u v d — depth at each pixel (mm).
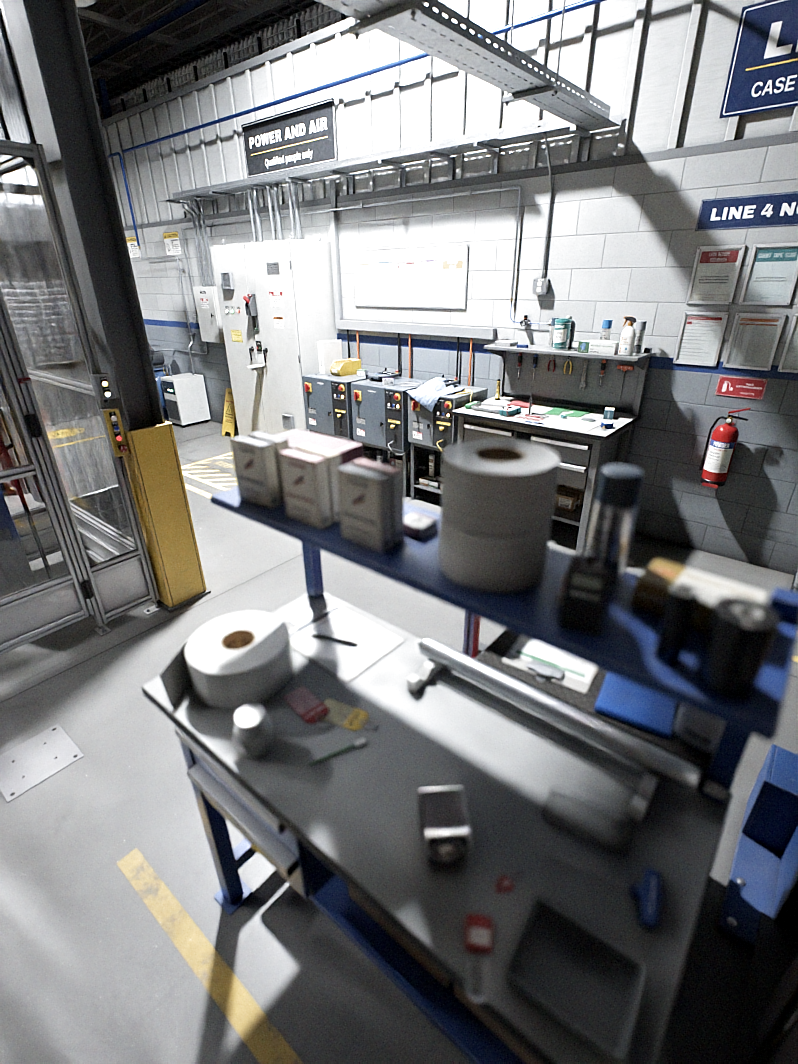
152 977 1486
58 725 2329
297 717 1176
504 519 802
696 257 3143
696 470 3566
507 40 3412
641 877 855
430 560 964
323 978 1479
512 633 1526
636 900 824
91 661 2724
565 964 746
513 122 3560
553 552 986
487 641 2834
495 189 3729
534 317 3907
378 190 4403
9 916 1634
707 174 2985
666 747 1152
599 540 841
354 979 1476
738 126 2854
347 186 4565
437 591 876
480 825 939
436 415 4112
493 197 3791
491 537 820
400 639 1419
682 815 952
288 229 5159
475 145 3464
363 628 1465
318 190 4798
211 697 1196
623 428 3424
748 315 3082
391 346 4854
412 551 997
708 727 1110
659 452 3678
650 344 3475
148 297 7242
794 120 2693
